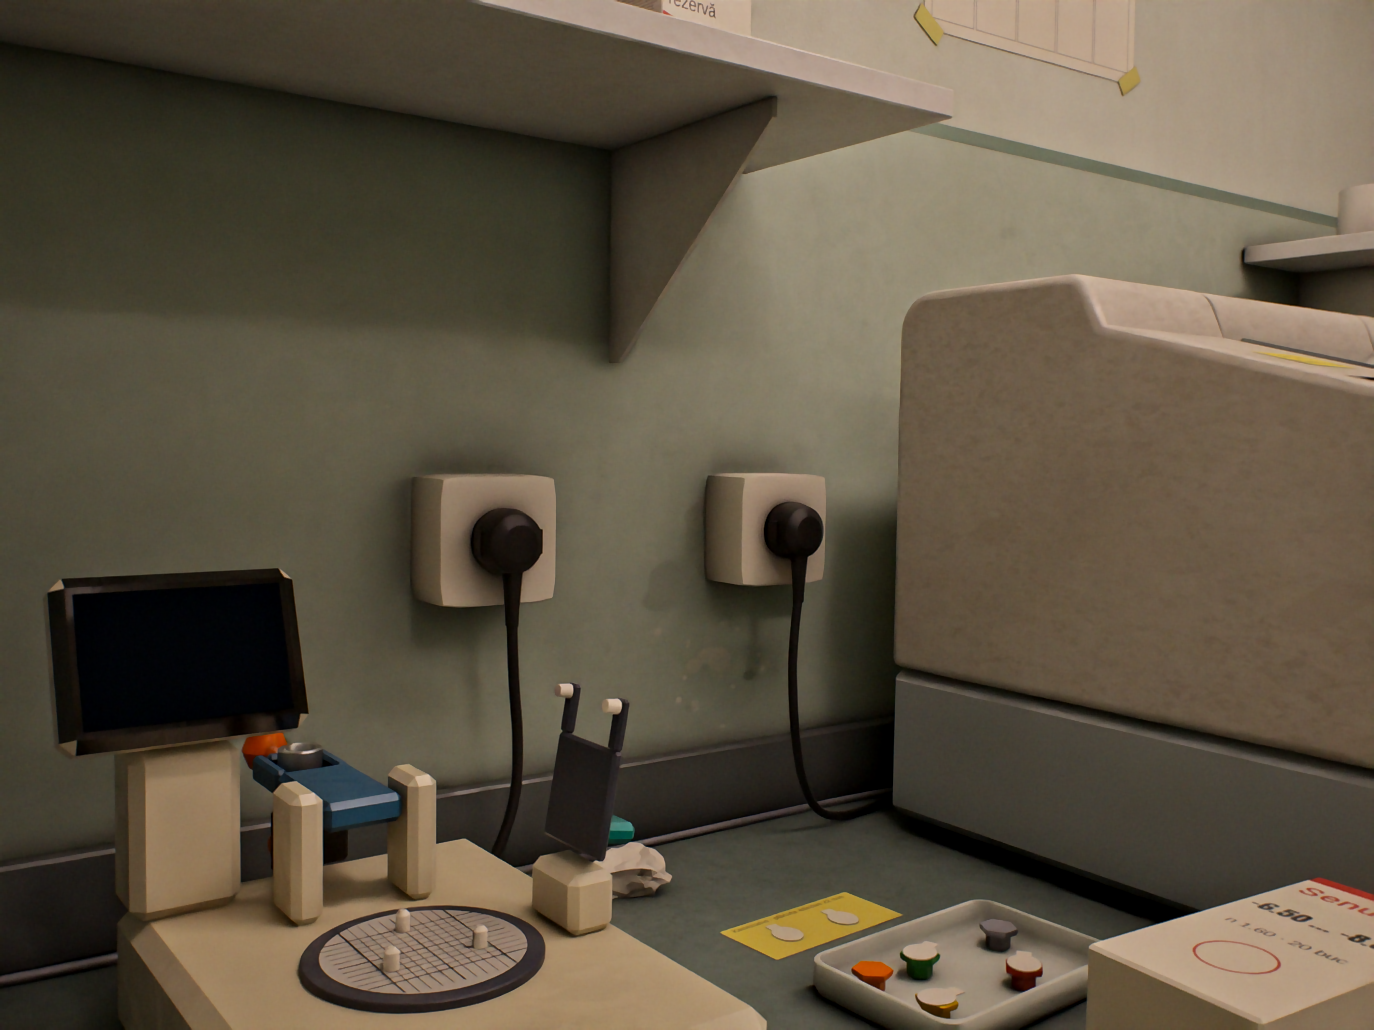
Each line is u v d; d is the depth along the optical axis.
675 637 0.939
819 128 0.808
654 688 0.930
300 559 0.767
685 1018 0.483
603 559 0.897
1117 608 0.782
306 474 0.767
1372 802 0.657
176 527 0.723
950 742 0.899
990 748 0.868
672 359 0.923
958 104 1.087
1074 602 0.808
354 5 0.591
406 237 0.796
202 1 0.589
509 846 0.847
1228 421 0.718
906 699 0.934
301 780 0.615
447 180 0.810
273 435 0.753
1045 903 0.801
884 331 1.050
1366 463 0.656
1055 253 1.175
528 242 0.847
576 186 0.867
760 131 0.743
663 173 0.826
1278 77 1.384
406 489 0.806
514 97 0.746
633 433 0.907
